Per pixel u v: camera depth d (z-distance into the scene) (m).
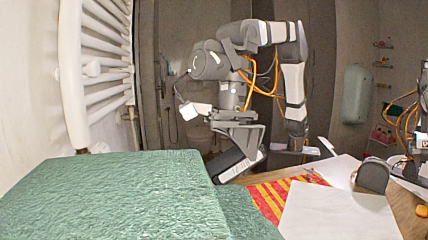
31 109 0.195
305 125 0.601
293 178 0.490
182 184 0.169
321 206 0.363
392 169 0.446
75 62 0.231
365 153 2.151
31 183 0.136
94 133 0.446
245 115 0.342
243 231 0.200
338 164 0.551
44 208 0.108
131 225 0.113
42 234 0.081
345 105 1.776
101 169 0.186
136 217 0.122
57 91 0.272
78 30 0.224
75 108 0.245
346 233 0.271
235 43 0.331
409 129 1.411
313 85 1.620
